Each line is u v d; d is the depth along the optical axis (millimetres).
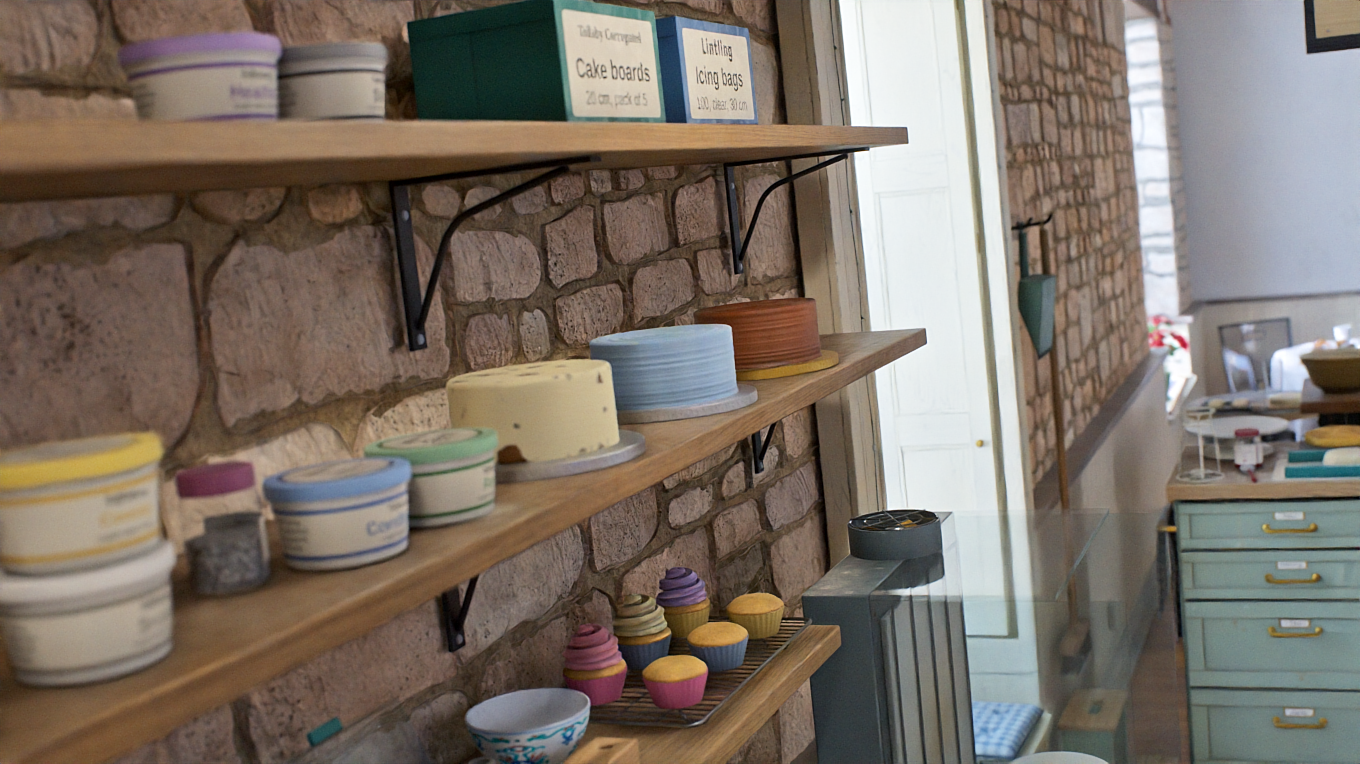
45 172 745
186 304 1189
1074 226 5145
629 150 1347
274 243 1292
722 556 2160
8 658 880
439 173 1373
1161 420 6715
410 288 1442
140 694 780
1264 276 8763
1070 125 5191
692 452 1437
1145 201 8120
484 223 1614
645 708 1584
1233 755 4100
